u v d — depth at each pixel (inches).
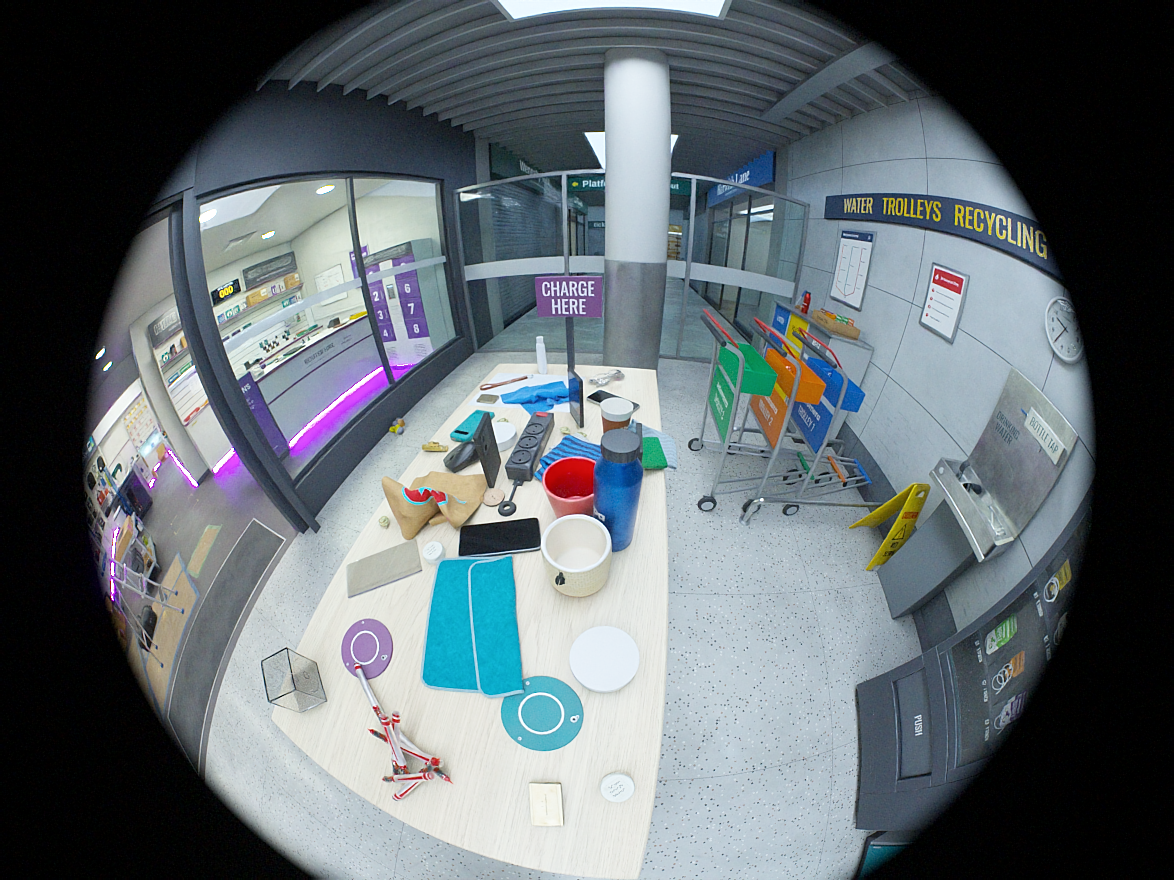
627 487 15.25
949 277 25.07
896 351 51.94
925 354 40.69
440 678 12.32
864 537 57.24
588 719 11.27
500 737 10.22
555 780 8.56
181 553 36.65
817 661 37.28
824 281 82.94
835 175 52.69
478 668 13.04
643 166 60.42
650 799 7.55
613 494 15.57
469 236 122.13
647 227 73.91
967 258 17.00
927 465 42.16
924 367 41.78
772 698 34.16
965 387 28.54
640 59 32.11
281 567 49.27
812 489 72.17
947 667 12.16
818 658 37.69
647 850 15.64
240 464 81.70
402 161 60.49
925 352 40.57
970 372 26.31
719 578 54.54
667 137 54.93
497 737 10.21
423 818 5.41
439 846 12.86
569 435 26.88
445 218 100.52
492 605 16.11
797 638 41.97
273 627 36.34
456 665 13.07
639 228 74.17
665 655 13.91
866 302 61.42
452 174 90.42
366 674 11.42
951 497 26.46
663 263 84.02
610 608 16.31
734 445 78.73
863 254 55.69
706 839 15.69
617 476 15.03
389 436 94.14
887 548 46.36
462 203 106.67
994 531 16.33
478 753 9.34
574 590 15.84
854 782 14.50
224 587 37.64
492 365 138.14
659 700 11.91
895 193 29.82
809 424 58.49
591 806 7.40
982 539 17.26
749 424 97.40
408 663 12.72
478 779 8.14
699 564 57.46
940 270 27.21
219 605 32.68
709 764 27.21
